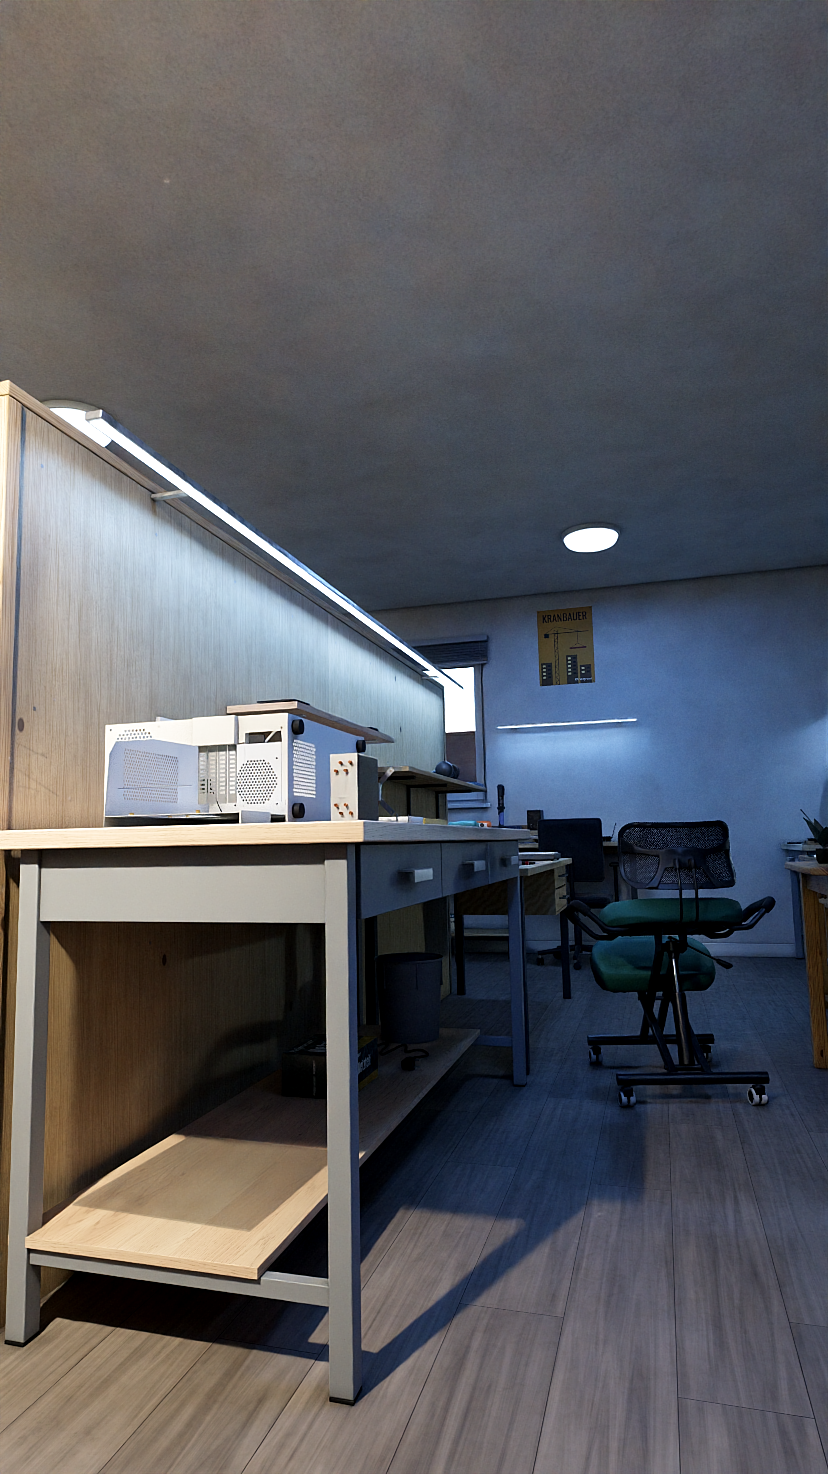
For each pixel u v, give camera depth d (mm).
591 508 4871
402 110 2196
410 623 6826
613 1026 3775
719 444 4108
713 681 6116
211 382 3465
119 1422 1239
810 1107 2601
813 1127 2423
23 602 1635
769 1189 2006
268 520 4950
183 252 2704
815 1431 1190
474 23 1967
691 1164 2168
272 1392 1300
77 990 1726
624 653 6317
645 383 3542
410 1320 1488
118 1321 1503
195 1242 1418
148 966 1967
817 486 4629
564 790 6337
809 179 2456
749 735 6009
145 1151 1848
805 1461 1134
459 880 2080
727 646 6114
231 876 1421
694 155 2361
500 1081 2951
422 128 2253
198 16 1936
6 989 1541
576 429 3927
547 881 4064
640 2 1925
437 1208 1940
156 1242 1421
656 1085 2865
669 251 2746
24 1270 1445
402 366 3378
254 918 1401
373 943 3236
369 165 2372
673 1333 1432
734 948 5878
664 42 2023
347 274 2825
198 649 2260
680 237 2683
